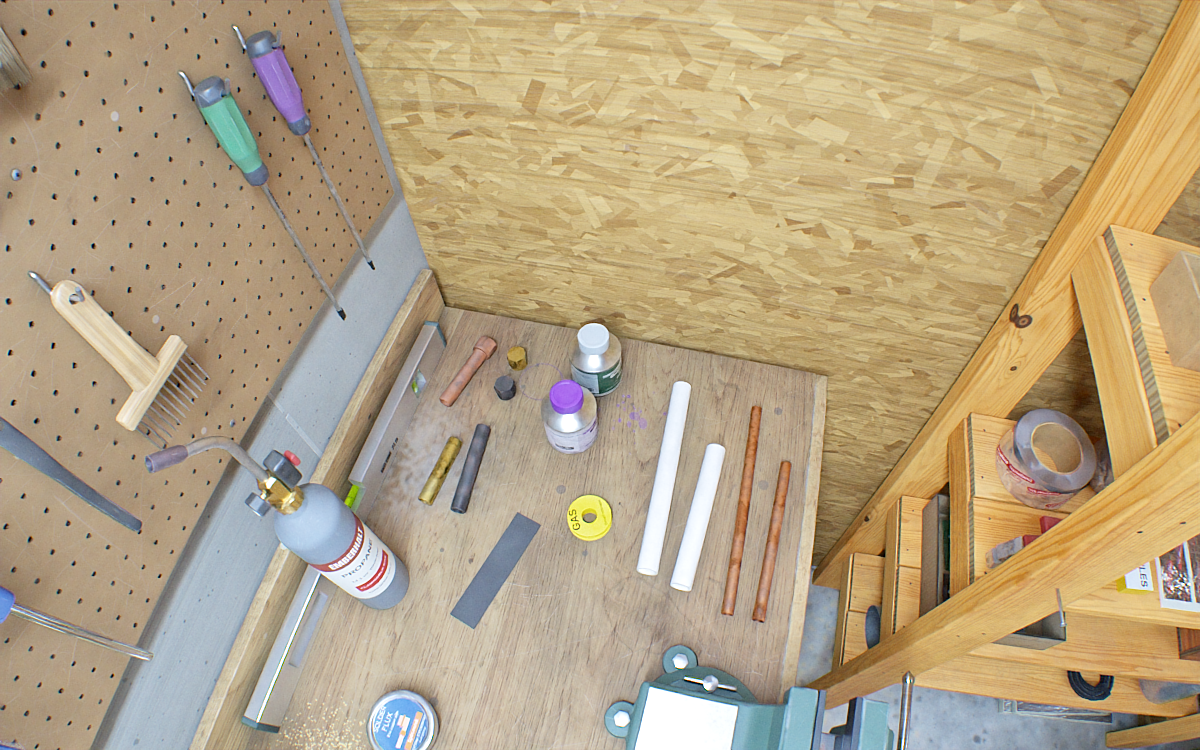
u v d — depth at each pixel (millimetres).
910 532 1086
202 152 494
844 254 779
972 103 568
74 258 392
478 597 782
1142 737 1199
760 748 576
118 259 432
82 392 419
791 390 937
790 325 915
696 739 595
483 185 841
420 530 837
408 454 903
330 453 806
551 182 808
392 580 740
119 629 476
